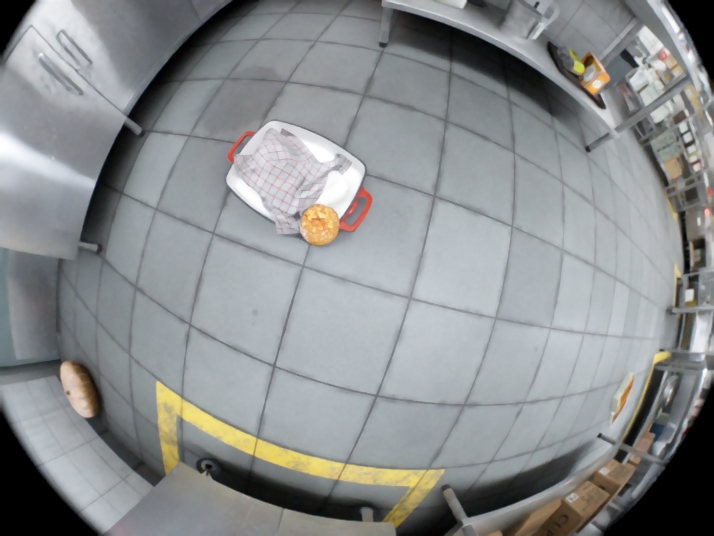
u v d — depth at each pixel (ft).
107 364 1.568
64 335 1.508
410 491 1.441
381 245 1.973
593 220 2.096
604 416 1.398
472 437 1.603
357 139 2.154
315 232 1.570
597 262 1.983
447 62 2.449
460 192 2.081
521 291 1.913
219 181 2.054
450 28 2.674
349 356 1.796
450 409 1.689
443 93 2.317
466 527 0.642
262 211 1.955
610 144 2.467
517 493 1.237
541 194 2.119
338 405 1.702
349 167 2.053
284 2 2.772
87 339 1.593
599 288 1.913
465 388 1.733
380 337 1.831
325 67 2.350
